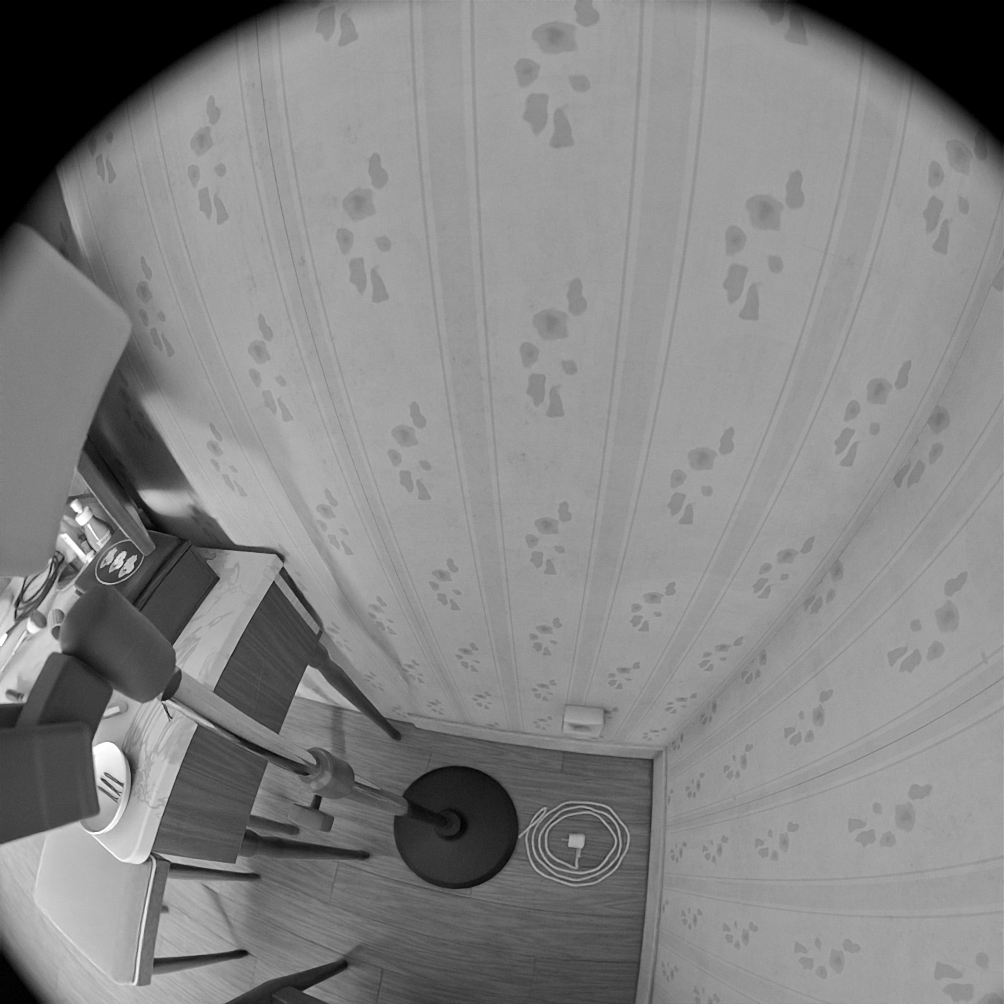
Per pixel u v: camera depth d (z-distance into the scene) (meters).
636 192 0.155
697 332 0.222
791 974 0.247
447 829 0.799
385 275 0.211
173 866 0.482
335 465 0.359
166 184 0.115
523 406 0.291
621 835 0.884
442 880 0.784
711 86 0.089
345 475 0.369
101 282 0.163
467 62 0.091
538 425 0.304
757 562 0.388
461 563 0.460
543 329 0.239
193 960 0.430
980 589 0.171
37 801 0.058
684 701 0.696
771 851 0.379
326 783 0.310
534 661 0.636
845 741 0.305
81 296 0.054
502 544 0.425
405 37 0.072
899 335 0.175
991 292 0.113
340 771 0.332
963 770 0.159
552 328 0.238
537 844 0.873
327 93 0.096
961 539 0.190
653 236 0.176
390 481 0.370
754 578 0.409
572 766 1.003
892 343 0.182
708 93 0.093
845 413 0.238
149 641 0.138
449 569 0.472
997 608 0.154
